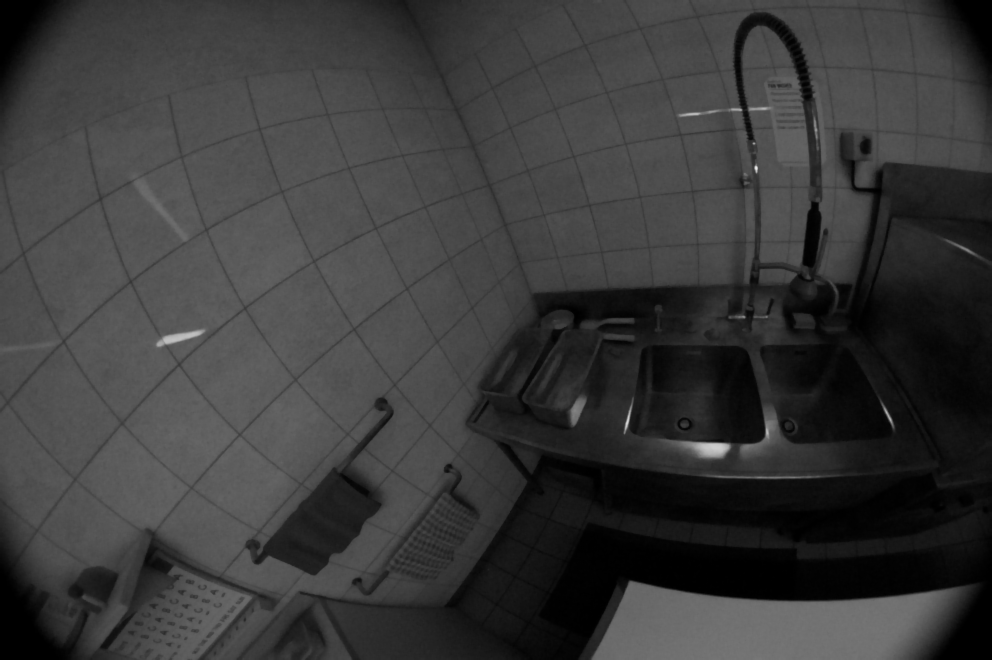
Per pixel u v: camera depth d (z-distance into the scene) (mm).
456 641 374
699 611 132
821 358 365
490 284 984
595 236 890
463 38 554
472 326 899
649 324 906
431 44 606
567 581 691
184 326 214
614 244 866
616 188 732
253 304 345
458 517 684
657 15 253
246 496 257
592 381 760
